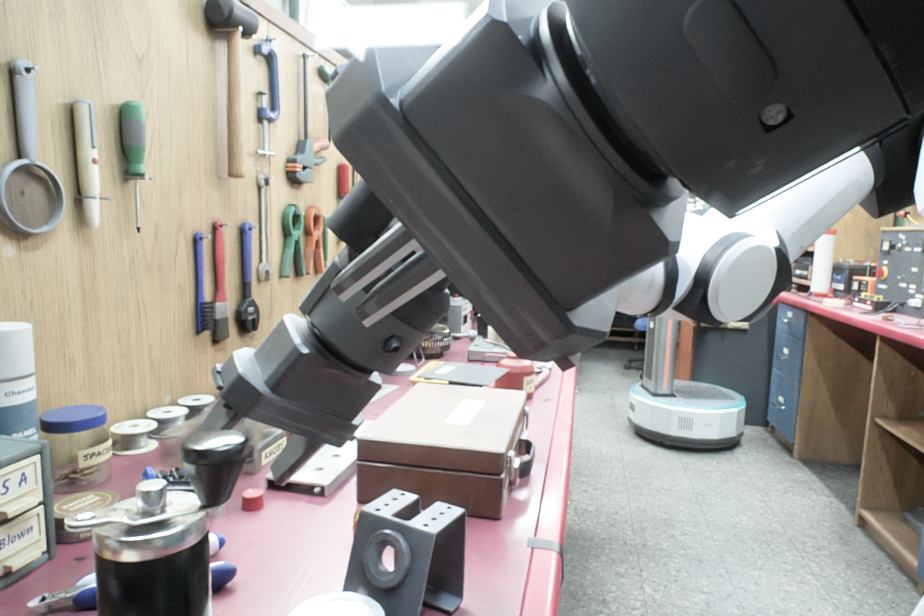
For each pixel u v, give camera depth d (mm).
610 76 127
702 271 505
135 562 267
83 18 712
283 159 1193
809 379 3115
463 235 180
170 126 869
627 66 125
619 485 2776
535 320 188
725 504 2610
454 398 788
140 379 837
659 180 161
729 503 2621
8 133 629
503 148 163
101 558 270
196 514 290
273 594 479
